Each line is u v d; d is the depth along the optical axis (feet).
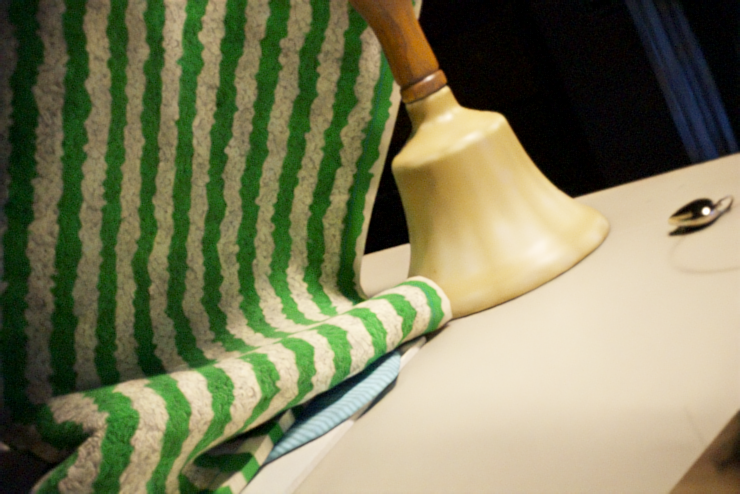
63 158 1.207
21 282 1.180
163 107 1.303
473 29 8.958
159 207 1.302
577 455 0.850
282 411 1.126
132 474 0.982
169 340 1.277
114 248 1.250
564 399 0.955
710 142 6.202
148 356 1.251
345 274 1.475
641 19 6.090
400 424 1.069
